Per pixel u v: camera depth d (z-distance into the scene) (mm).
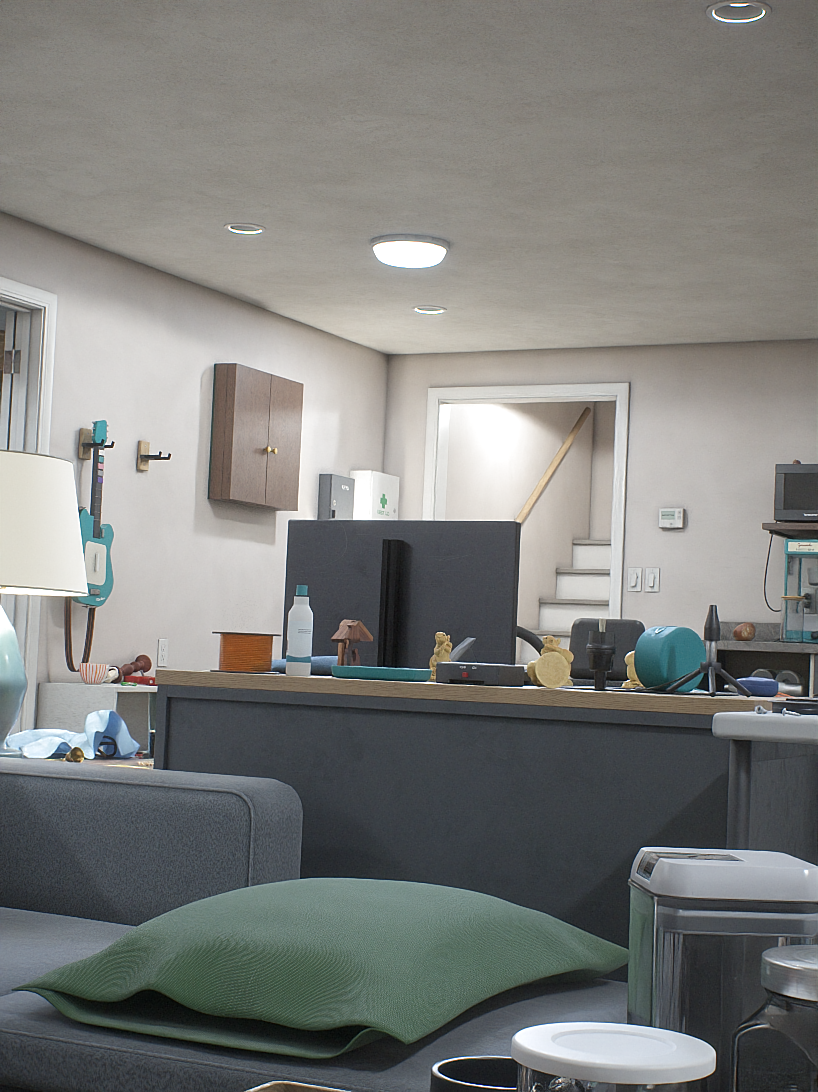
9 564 2909
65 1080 1700
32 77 5090
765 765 2380
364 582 4411
